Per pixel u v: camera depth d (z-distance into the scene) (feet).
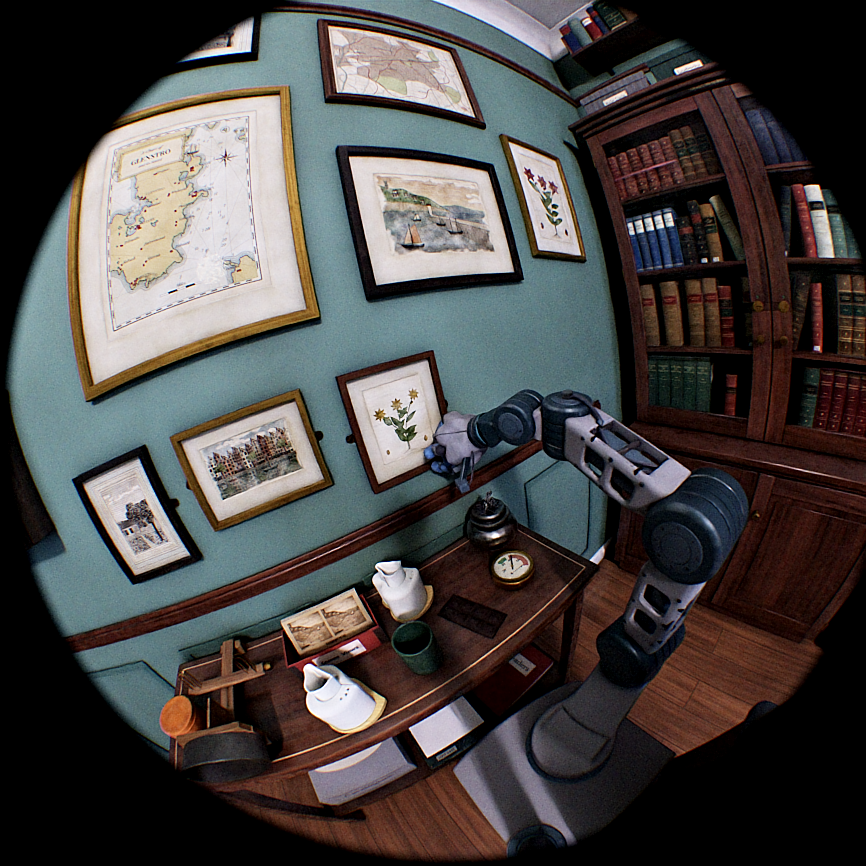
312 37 0.907
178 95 0.603
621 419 3.987
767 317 1.655
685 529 0.603
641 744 0.671
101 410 0.901
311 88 1.135
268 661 1.278
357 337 1.774
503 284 2.368
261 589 1.520
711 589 2.445
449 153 1.875
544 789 0.617
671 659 2.202
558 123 2.597
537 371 2.734
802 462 1.453
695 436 2.680
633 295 2.955
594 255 3.156
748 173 1.157
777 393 1.761
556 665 2.342
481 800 0.621
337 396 1.758
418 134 1.693
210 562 1.359
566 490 3.334
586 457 1.075
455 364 2.209
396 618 1.613
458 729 1.807
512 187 2.289
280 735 0.780
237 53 0.648
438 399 2.106
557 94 2.530
